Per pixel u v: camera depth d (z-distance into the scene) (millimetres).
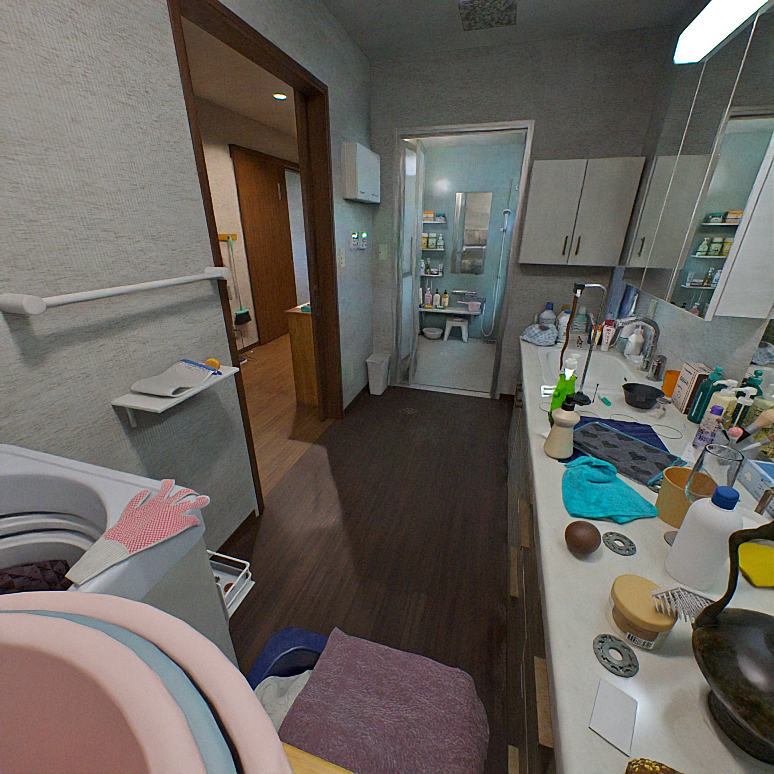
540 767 631
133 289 982
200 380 1156
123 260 1018
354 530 1744
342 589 1461
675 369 1460
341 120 2143
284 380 3422
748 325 1073
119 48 939
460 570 1546
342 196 2282
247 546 1652
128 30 955
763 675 388
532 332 1922
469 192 4110
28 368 840
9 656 140
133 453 1123
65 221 873
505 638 1292
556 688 493
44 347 865
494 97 2304
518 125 2321
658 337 1494
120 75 950
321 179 2089
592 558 680
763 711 374
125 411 1081
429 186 4203
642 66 2058
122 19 937
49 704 143
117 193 980
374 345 3230
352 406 2924
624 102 2139
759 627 428
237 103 3315
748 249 957
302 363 2827
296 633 875
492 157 3918
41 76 796
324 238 2219
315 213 2176
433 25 1999
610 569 658
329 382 2625
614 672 502
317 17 1773
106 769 139
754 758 425
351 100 2233
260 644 1266
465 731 696
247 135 3767
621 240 2240
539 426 1130
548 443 973
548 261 2400
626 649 529
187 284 1237
